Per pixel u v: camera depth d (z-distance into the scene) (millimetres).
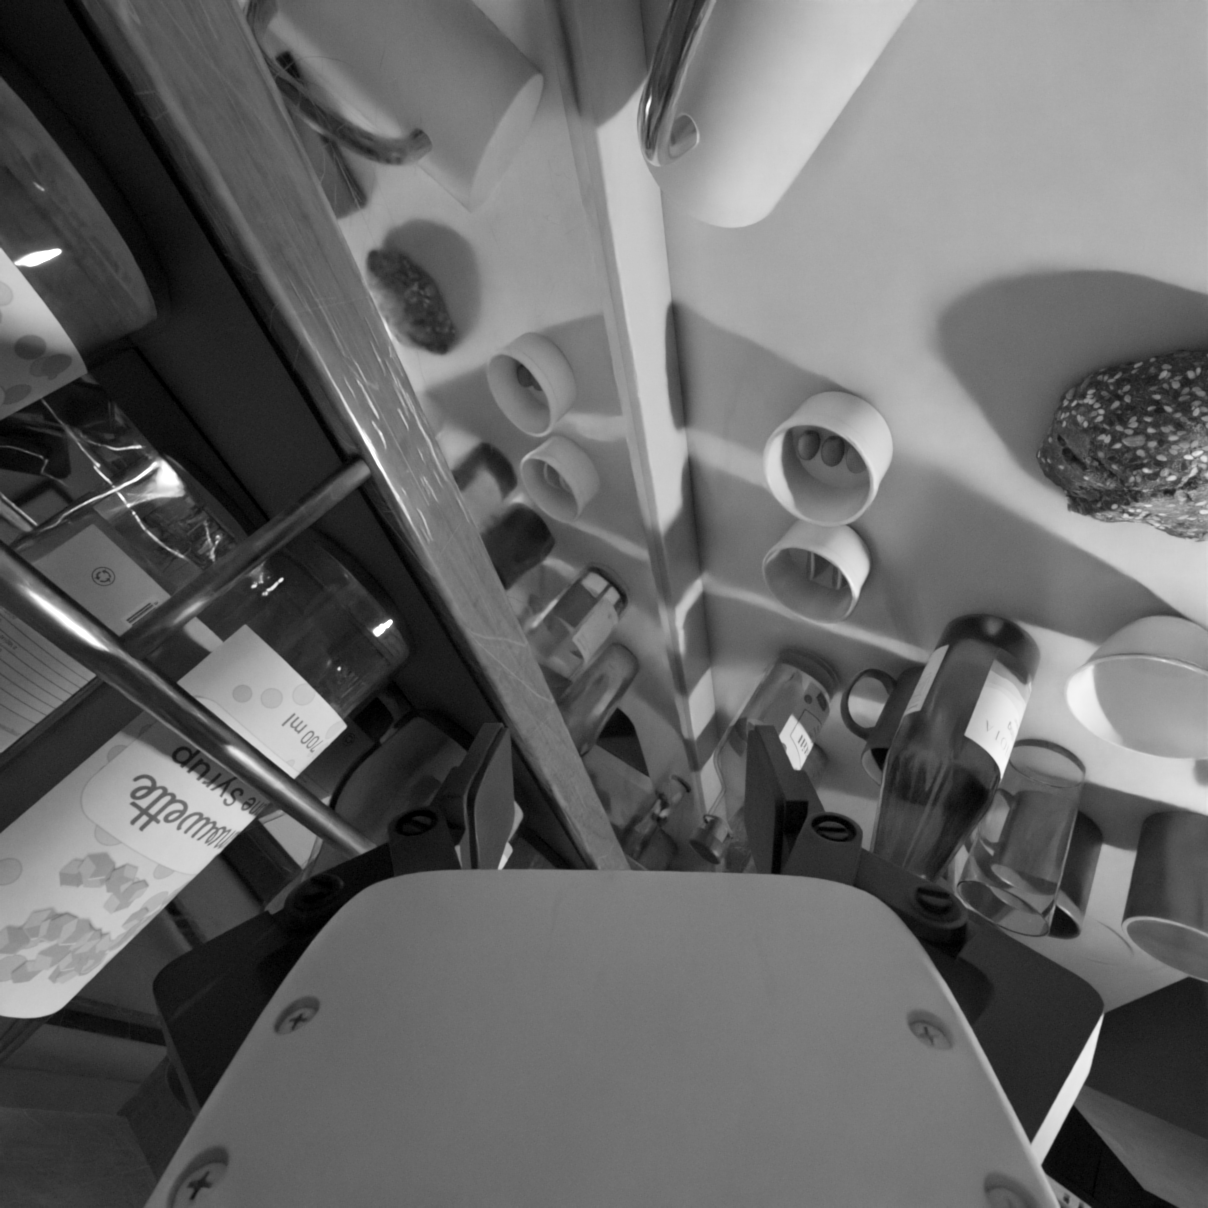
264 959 106
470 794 139
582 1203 55
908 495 466
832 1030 74
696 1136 61
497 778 159
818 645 657
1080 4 257
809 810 144
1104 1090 1145
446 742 337
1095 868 569
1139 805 532
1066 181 296
